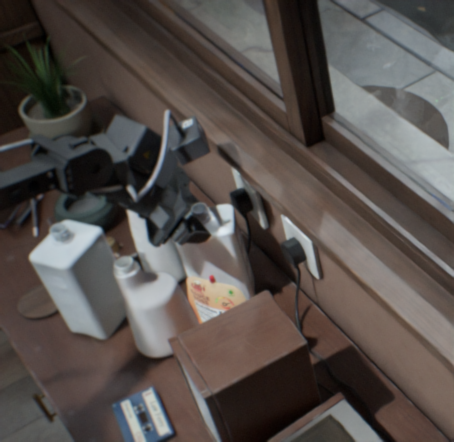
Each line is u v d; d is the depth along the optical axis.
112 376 1.369
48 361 1.398
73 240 1.319
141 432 1.279
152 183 1.211
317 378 1.342
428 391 1.244
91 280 1.348
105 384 1.359
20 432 2.220
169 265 1.459
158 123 1.705
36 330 1.445
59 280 1.323
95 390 1.352
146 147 1.242
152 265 1.453
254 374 1.108
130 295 1.288
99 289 1.371
